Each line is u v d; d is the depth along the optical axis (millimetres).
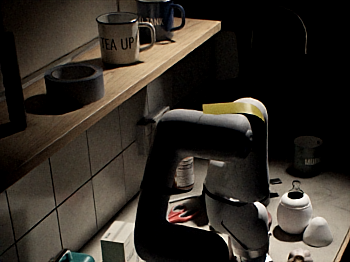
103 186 1823
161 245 1263
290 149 2225
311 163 2047
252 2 2577
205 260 1240
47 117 1318
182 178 1984
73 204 1705
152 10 1646
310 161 2043
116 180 1881
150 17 1656
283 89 2739
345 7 4017
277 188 2015
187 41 1682
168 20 1671
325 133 2715
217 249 1240
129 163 1932
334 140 2338
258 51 2743
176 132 1258
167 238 1261
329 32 3786
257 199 1390
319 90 2717
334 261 1704
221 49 2311
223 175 1386
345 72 3006
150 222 1277
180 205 1929
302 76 3456
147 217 1276
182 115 1263
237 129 1224
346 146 2232
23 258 1556
